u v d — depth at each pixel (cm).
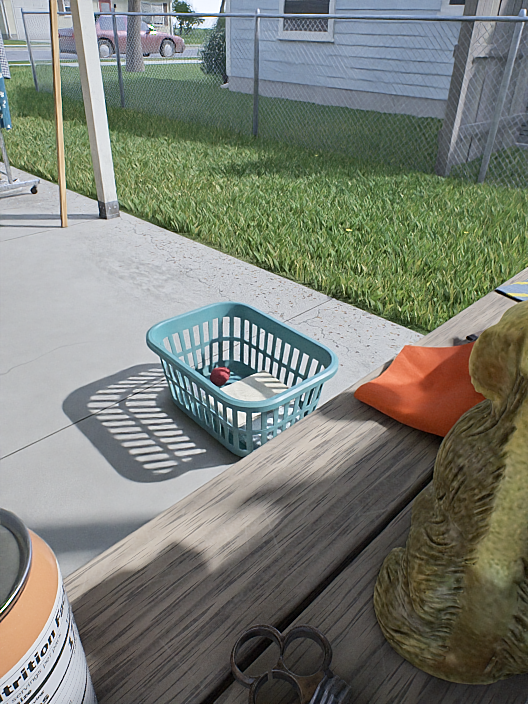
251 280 269.2
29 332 218.9
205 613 27.3
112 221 343.1
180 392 169.2
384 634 25.8
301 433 39.6
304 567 29.8
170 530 31.7
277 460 37.0
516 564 22.2
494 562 22.4
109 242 310.4
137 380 191.5
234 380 192.2
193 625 26.7
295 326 229.0
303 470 36.3
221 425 170.4
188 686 24.3
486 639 22.8
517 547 22.0
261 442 152.8
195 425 170.9
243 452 155.8
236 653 24.7
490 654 23.0
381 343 218.5
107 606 27.5
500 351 20.5
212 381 186.8
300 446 38.3
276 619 27.1
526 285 63.0
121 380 191.3
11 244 303.7
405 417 39.8
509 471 21.4
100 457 157.3
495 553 22.3
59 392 184.2
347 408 42.3
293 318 235.2
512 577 22.3
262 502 33.7
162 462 156.1
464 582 23.0
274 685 24.4
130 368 198.1
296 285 265.2
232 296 252.8
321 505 33.7
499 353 20.5
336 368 155.4
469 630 23.0
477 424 22.6
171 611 27.3
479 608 22.7
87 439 163.9
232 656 24.2
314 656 25.5
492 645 22.8
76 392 184.5
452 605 23.3
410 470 36.5
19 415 173.0
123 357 204.4
